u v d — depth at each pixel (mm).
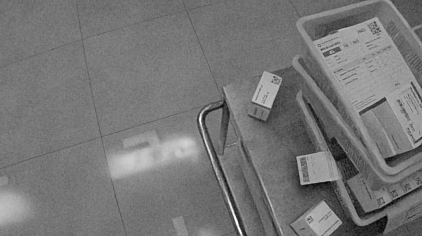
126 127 1587
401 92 484
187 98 1658
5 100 1623
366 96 576
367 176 586
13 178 1461
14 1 1903
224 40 1803
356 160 586
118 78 1691
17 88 1653
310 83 620
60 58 1733
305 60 645
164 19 1850
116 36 1796
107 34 1801
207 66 1734
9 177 1461
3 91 1644
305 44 578
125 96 1652
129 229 1400
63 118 1594
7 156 1502
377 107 507
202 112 868
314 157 682
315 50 563
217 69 1729
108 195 1455
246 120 793
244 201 1220
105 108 1623
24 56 1735
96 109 1619
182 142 1567
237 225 759
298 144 773
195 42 1792
